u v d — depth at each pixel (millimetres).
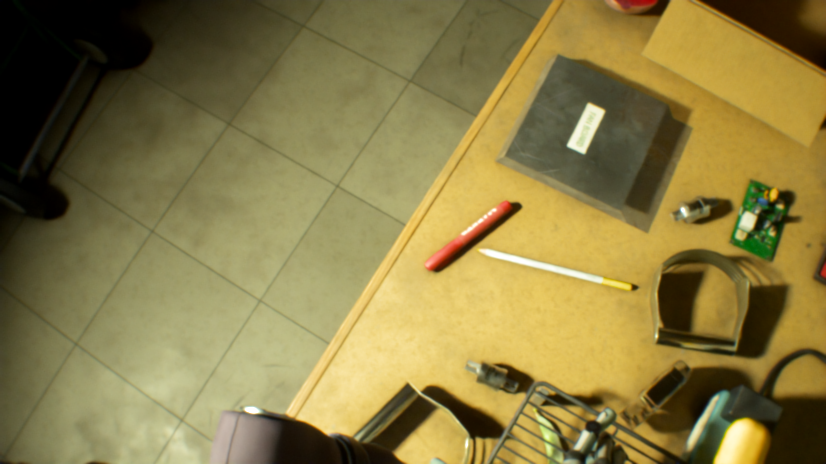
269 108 2058
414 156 2014
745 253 1046
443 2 2147
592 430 821
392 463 726
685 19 990
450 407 992
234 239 1955
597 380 1000
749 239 1049
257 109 2058
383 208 1974
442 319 1025
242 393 1844
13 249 1954
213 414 1830
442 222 1063
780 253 1046
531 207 1068
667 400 991
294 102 2062
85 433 1816
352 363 1010
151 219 1973
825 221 1058
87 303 1910
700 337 980
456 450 977
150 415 1829
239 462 612
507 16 2132
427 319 1025
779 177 1078
